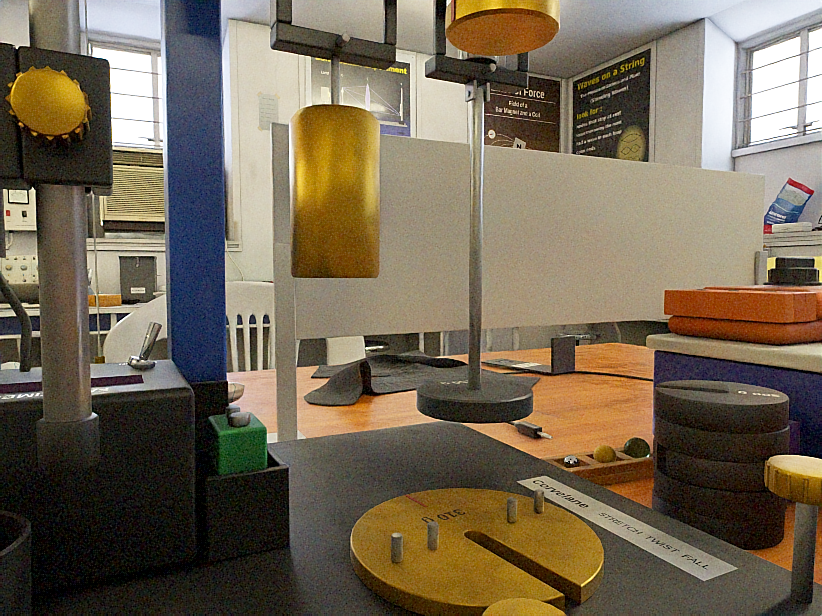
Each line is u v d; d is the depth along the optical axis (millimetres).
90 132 127
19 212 3001
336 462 306
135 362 224
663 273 566
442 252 457
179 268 258
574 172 511
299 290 409
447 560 192
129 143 3553
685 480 278
